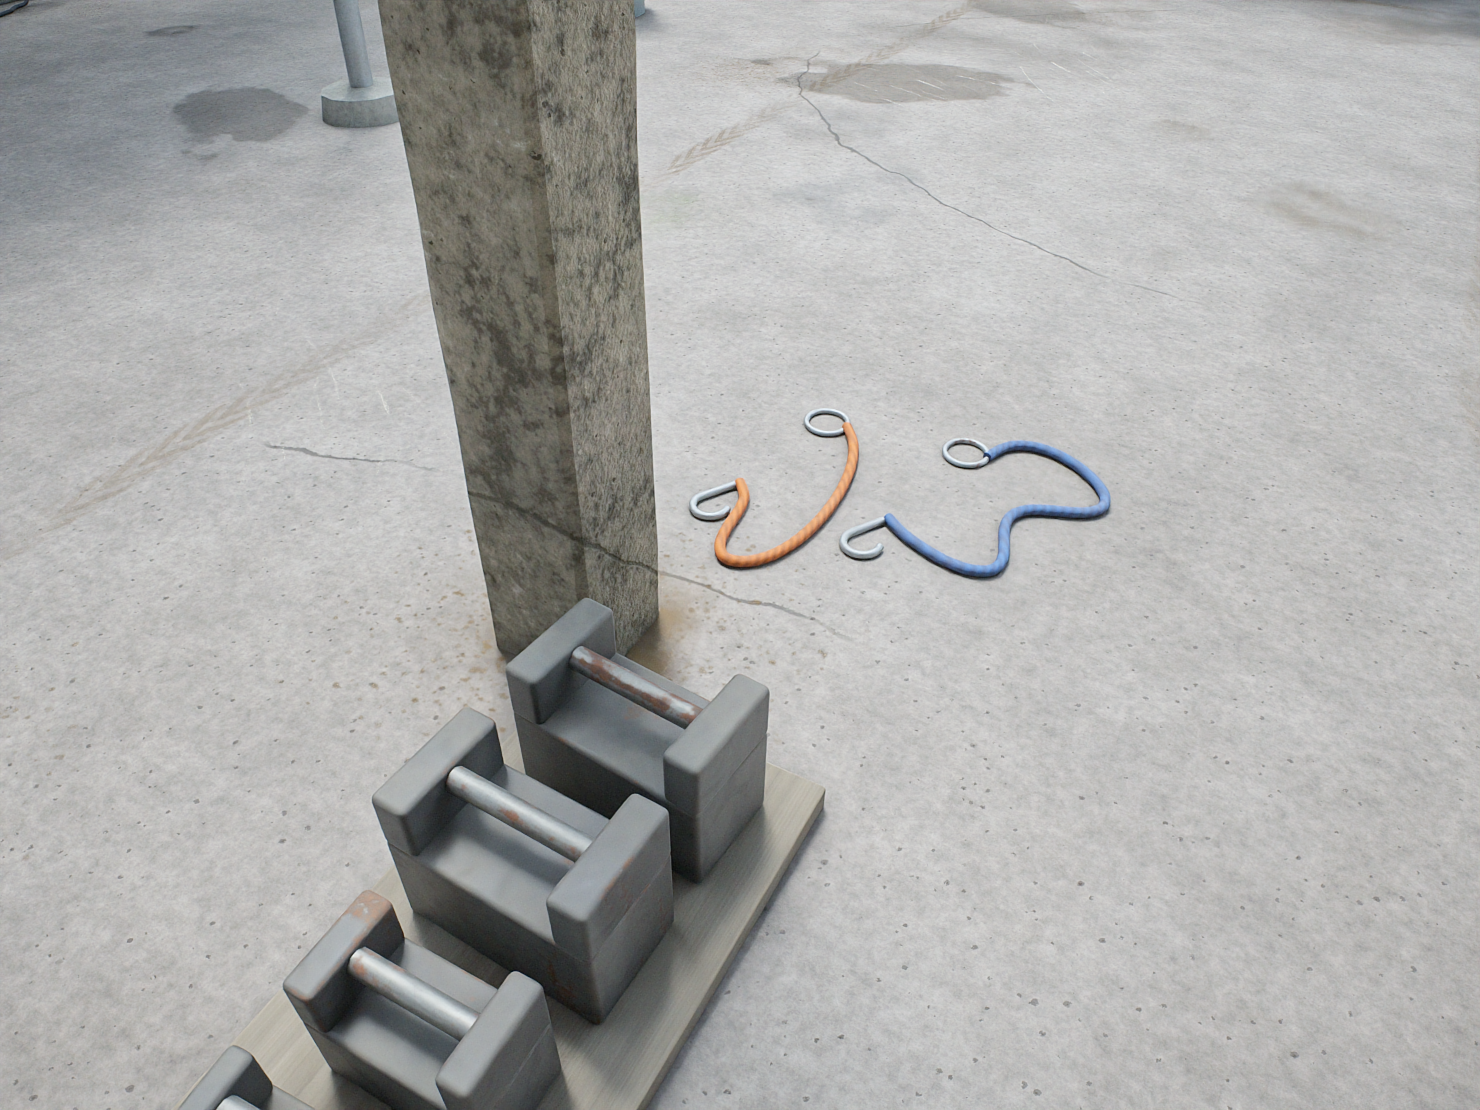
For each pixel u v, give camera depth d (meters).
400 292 1.787
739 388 1.563
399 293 1.784
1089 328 1.728
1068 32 3.219
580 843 0.744
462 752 0.799
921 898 0.920
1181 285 1.860
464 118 0.740
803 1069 0.804
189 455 1.413
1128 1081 0.798
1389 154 2.440
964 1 3.503
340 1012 0.711
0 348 1.632
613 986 0.786
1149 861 0.951
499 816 0.770
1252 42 3.203
